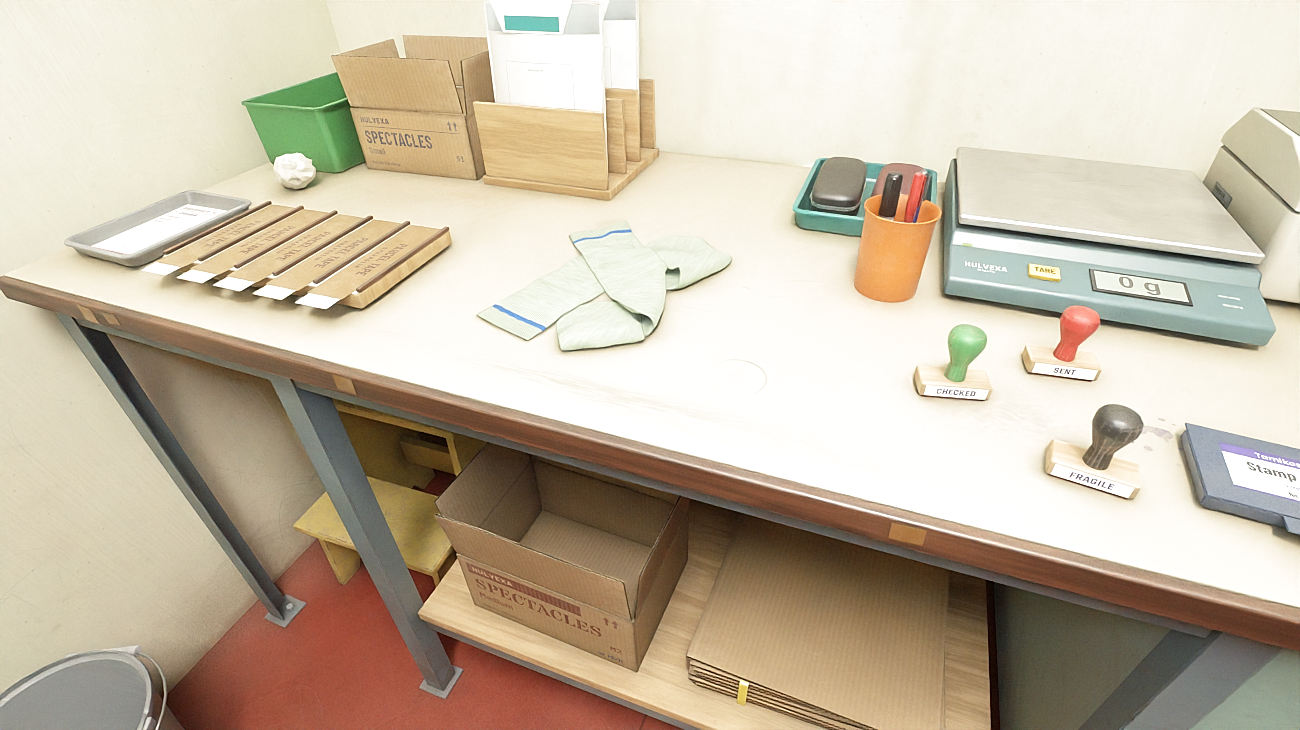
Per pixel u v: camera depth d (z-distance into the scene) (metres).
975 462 0.482
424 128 0.963
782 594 0.953
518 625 0.994
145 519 1.051
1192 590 0.388
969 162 0.818
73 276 0.764
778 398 0.548
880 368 0.580
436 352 0.615
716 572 1.066
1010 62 0.846
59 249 0.859
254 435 1.225
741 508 0.544
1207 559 0.406
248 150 1.094
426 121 0.954
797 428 0.517
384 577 0.925
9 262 0.808
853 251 0.769
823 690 0.835
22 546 0.885
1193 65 0.775
